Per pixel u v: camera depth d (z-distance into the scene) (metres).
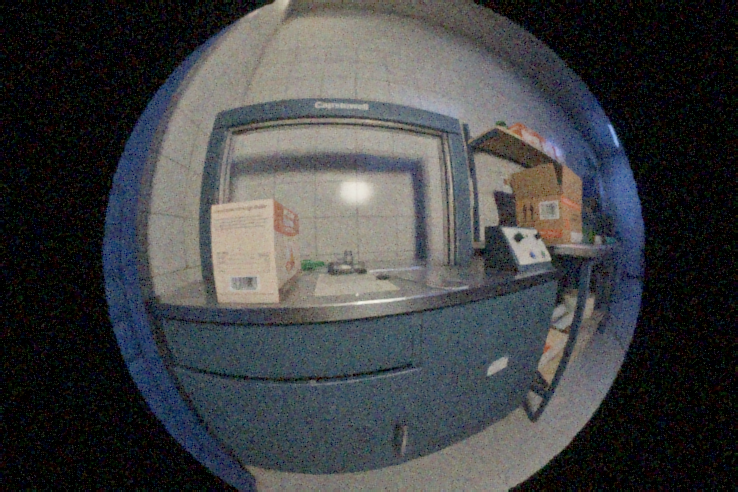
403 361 0.380
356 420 0.348
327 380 0.336
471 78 1.047
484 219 1.116
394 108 0.559
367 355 0.360
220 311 0.262
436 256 1.048
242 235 0.283
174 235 0.404
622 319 0.688
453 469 0.394
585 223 1.599
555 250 0.552
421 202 1.005
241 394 0.285
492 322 0.433
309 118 0.515
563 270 0.479
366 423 0.355
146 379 0.115
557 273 0.466
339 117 0.531
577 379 0.567
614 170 1.638
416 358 0.387
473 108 1.058
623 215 1.687
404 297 0.337
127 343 0.097
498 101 1.121
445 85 0.997
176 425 0.122
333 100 0.511
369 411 0.353
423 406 0.408
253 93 0.733
